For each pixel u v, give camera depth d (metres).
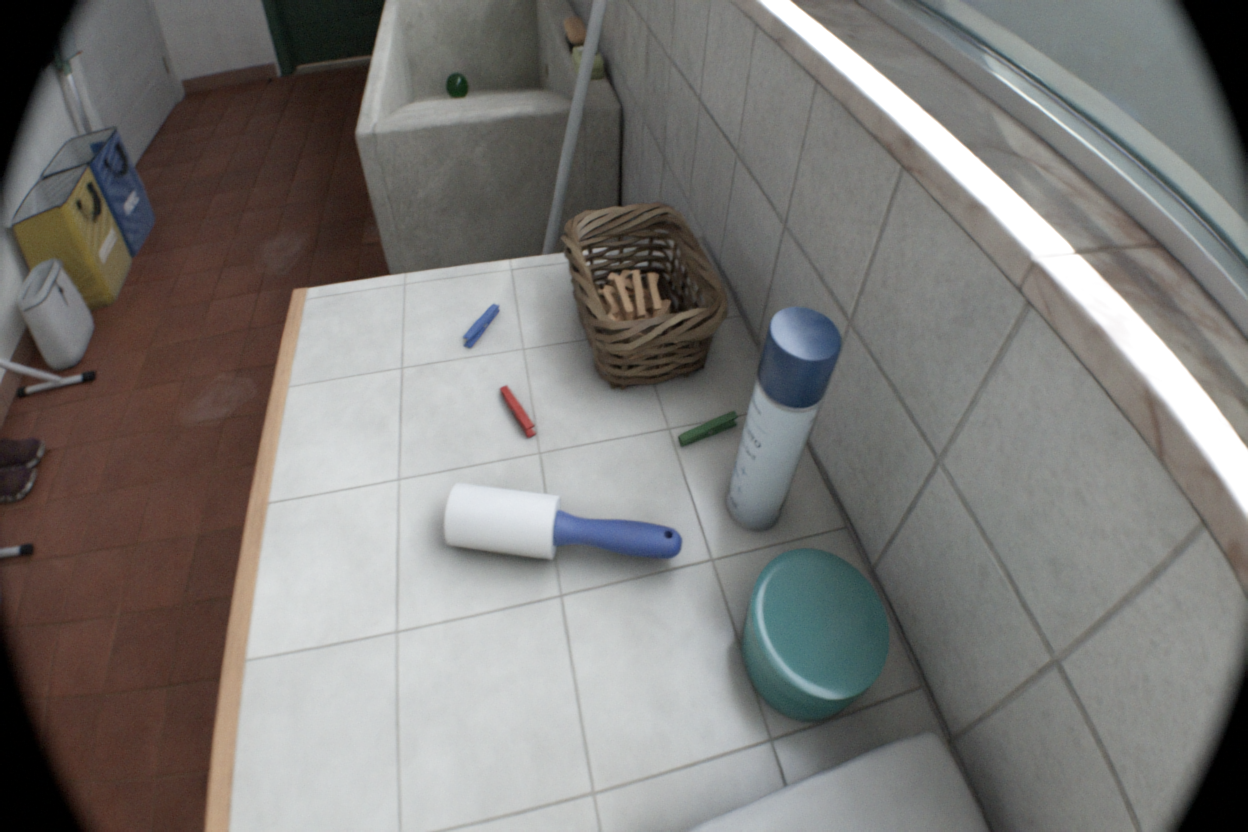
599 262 0.838
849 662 0.439
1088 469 0.312
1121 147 0.379
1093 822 0.316
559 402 0.670
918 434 0.465
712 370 0.713
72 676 1.258
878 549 0.541
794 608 0.464
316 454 0.611
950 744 0.461
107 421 1.765
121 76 2.672
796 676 0.431
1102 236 0.336
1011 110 0.440
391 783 0.426
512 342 0.728
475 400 0.667
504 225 1.385
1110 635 0.304
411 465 0.608
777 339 0.439
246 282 2.222
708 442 0.643
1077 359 0.311
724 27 0.713
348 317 0.746
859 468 0.557
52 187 1.971
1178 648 0.260
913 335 0.455
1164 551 0.268
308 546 0.545
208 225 2.467
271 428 0.627
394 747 0.442
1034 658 0.365
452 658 0.489
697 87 0.832
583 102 0.964
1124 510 0.291
